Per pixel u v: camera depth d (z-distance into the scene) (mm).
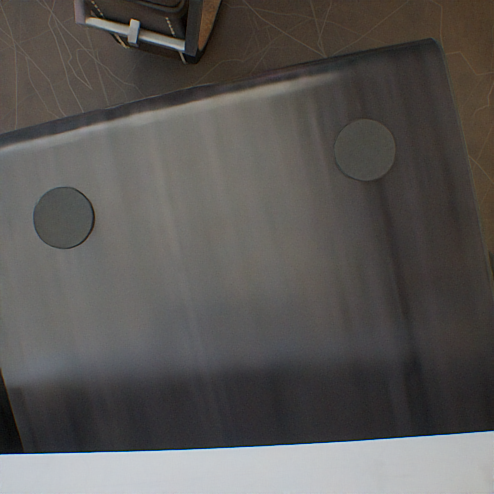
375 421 96
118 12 108
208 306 95
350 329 95
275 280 95
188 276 94
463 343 95
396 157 94
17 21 148
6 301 94
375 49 95
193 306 95
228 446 96
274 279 95
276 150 93
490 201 152
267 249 94
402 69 93
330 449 65
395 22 149
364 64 93
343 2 149
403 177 94
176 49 115
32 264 94
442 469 59
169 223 94
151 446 96
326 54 149
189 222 94
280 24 149
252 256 94
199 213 94
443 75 93
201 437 96
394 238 94
